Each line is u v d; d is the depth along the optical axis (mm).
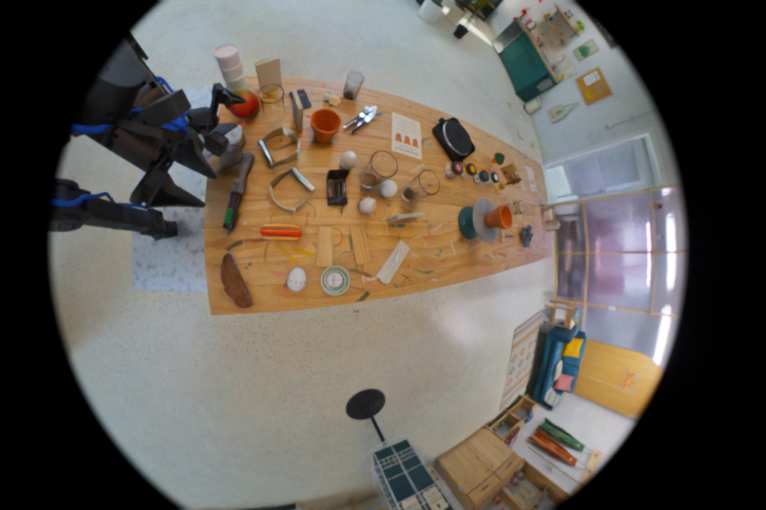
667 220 1474
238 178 448
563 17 1355
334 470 1221
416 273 683
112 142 102
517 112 2640
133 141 111
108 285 682
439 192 737
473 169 735
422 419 1597
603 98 1450
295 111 478
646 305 2260
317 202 565
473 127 864
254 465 963
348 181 602
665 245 1659
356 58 1437
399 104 689
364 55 1470
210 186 445
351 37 1423
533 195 1103
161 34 690
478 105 2097
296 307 533
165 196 170
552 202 2952
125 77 65
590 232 4035
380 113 653
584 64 1492
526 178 1073
